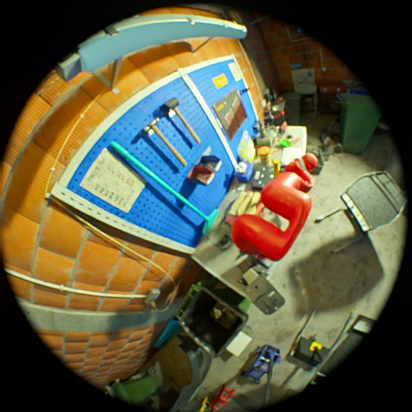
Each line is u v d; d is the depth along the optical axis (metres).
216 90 0.681
